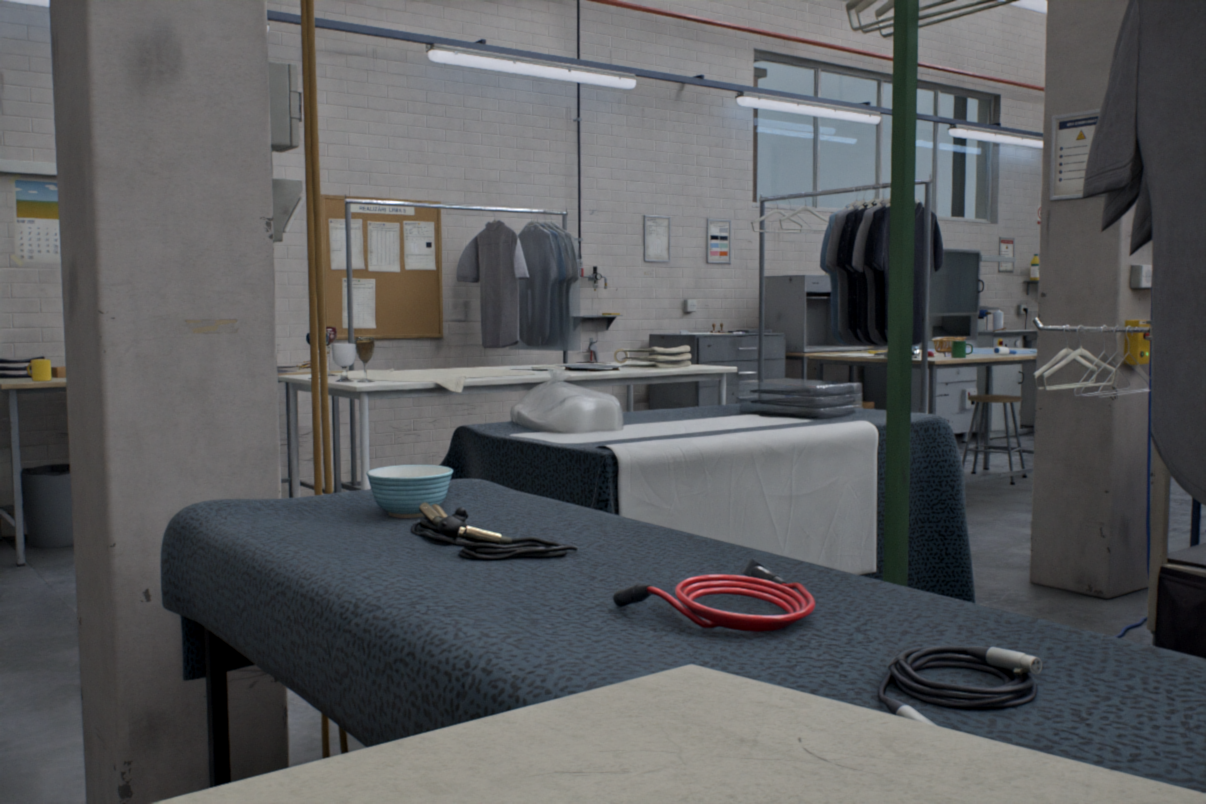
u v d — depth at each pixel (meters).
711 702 0.655
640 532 1.743
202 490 2.171
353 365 6.187
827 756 0.550
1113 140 1.611
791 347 8.114
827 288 8.114
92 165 2.018
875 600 1.344
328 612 1.364
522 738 0.608
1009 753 0.539
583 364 5.068
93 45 2.000
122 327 2.062
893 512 1.890
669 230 7.971
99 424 2.081
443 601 1.307
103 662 2.169
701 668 0.735
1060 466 4.387
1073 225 4.286
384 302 6.681
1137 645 1.147
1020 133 10.168
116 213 2.042
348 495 2.055
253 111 2.180
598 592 1.396
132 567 2.102
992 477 6.318
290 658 1.467
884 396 9.033
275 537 1.672
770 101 8.224
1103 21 4.144
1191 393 1.549
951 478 3.355
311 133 2.192
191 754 2.193
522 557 1.583
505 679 1.059
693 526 2.778
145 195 2.070
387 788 0.542
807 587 1.409
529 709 0.663
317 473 2.273
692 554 1.592
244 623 1.607
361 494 2.066
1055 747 0.899
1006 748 0.546
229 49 2.144
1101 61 4.159
